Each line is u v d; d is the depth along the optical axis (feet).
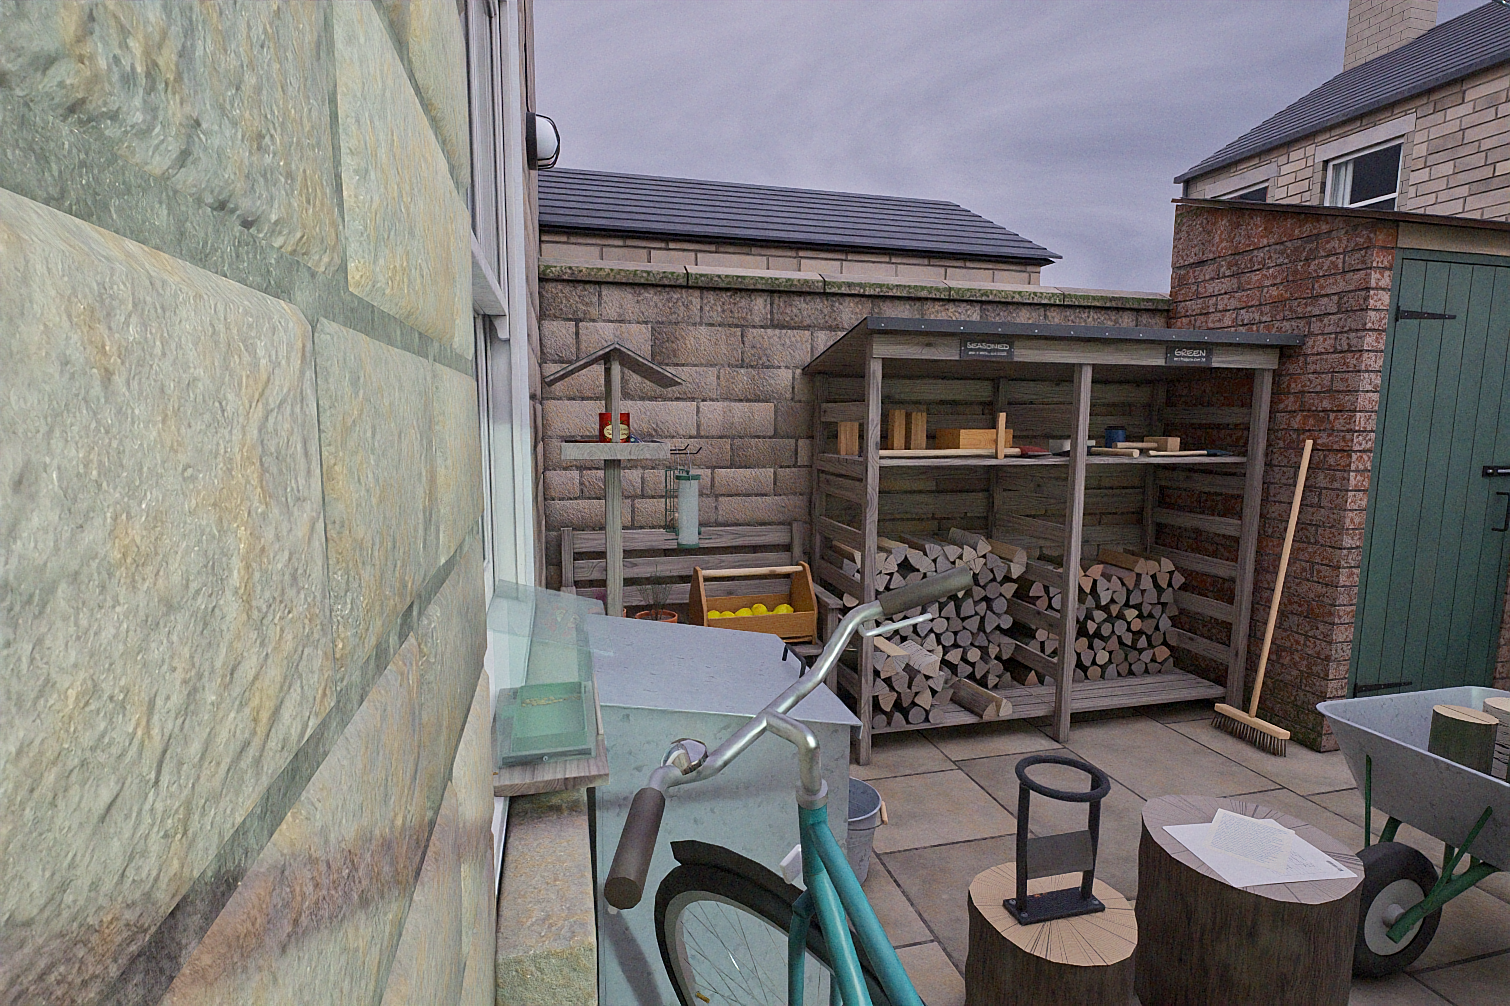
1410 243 9.027
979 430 10.281
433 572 1.440
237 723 0.548
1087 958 4.636
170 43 0.487
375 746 0.965
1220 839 5.360
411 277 1.236
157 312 0.453
